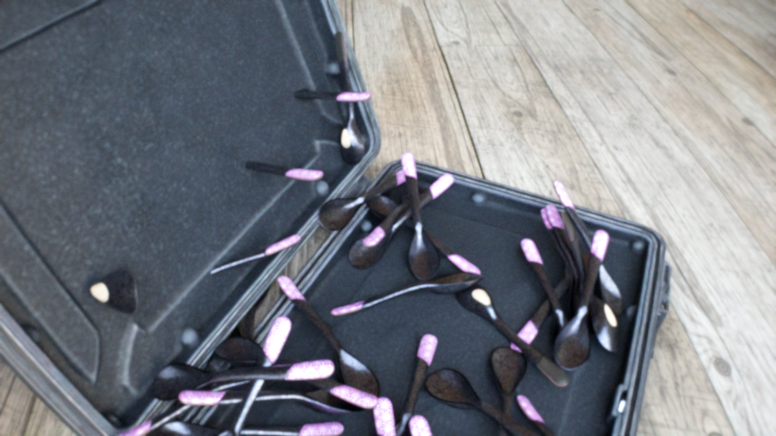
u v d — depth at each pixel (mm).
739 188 617
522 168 648
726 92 797
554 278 505
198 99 426
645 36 948
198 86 425
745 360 439
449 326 467
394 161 615
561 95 780
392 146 684
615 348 431
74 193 341
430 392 411
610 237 543
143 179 387
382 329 466
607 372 430
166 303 408
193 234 428
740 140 695
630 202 601
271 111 498
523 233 554
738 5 1108
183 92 413
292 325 471
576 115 739
